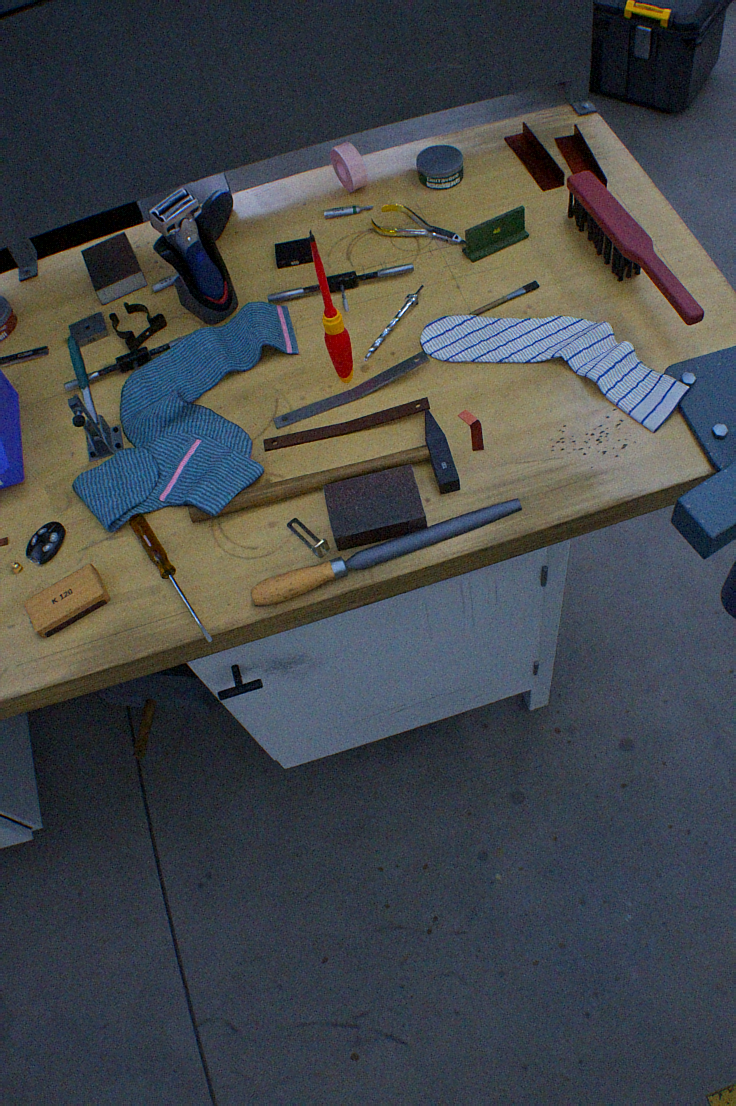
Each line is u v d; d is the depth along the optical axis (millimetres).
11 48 981
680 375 1026
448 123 2641
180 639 947
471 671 1375
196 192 1415
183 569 988
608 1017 1439
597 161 1244
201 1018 1510
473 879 1588
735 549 1846
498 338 1090
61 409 1125
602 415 1025
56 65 1022
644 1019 1429
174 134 1167
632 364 1044
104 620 968
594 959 1492
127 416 1097
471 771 1687
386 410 1047
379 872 1613
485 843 1618
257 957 1557
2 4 930
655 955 1481
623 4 2312
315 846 1649
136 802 1726
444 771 1693
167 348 1137
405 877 1603
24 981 1566
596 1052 1412
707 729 1670
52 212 1209
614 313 1097
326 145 2650
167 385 1112
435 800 1668
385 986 1510
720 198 2363
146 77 1079
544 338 1083
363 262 1188
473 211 1215
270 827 1676
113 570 998
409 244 1195
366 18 1098
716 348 1055
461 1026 1461
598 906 1537
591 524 989
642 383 1034
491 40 1177
